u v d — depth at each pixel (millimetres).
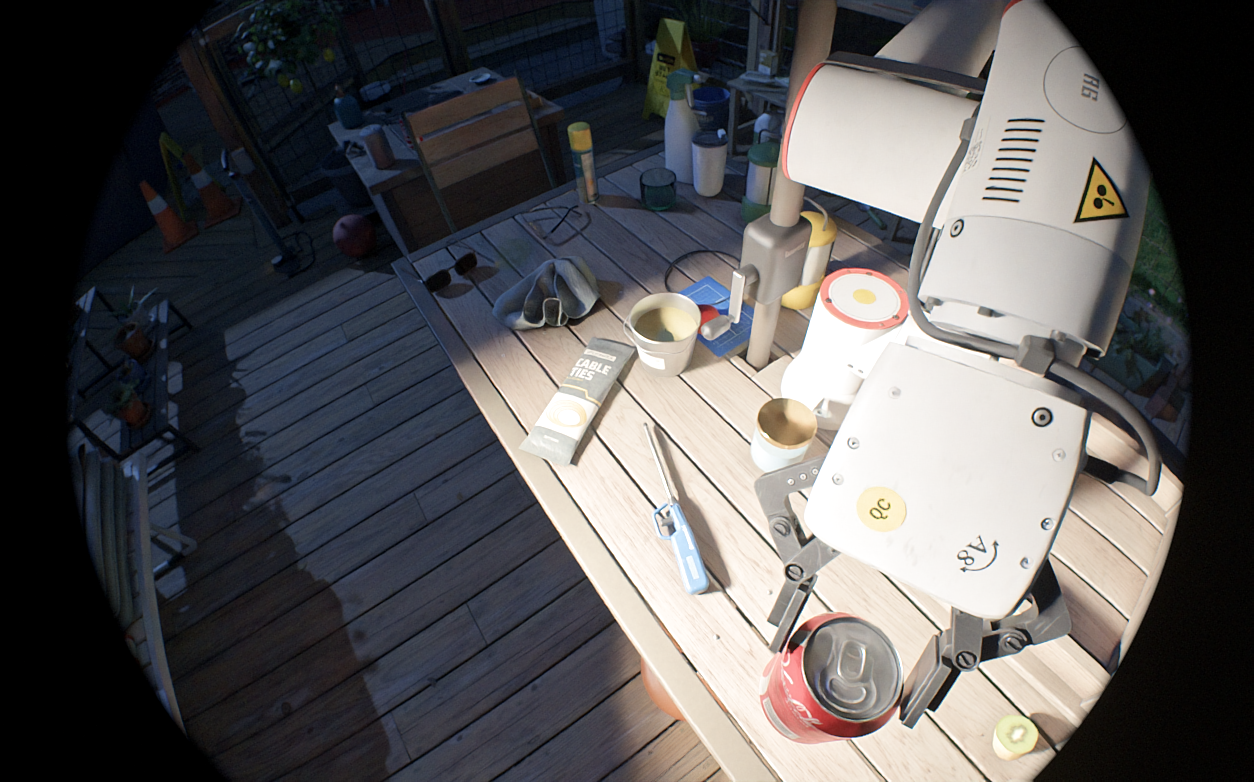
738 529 675
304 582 1413
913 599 597
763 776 494
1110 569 560
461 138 1520
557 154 1997
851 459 212
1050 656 493
